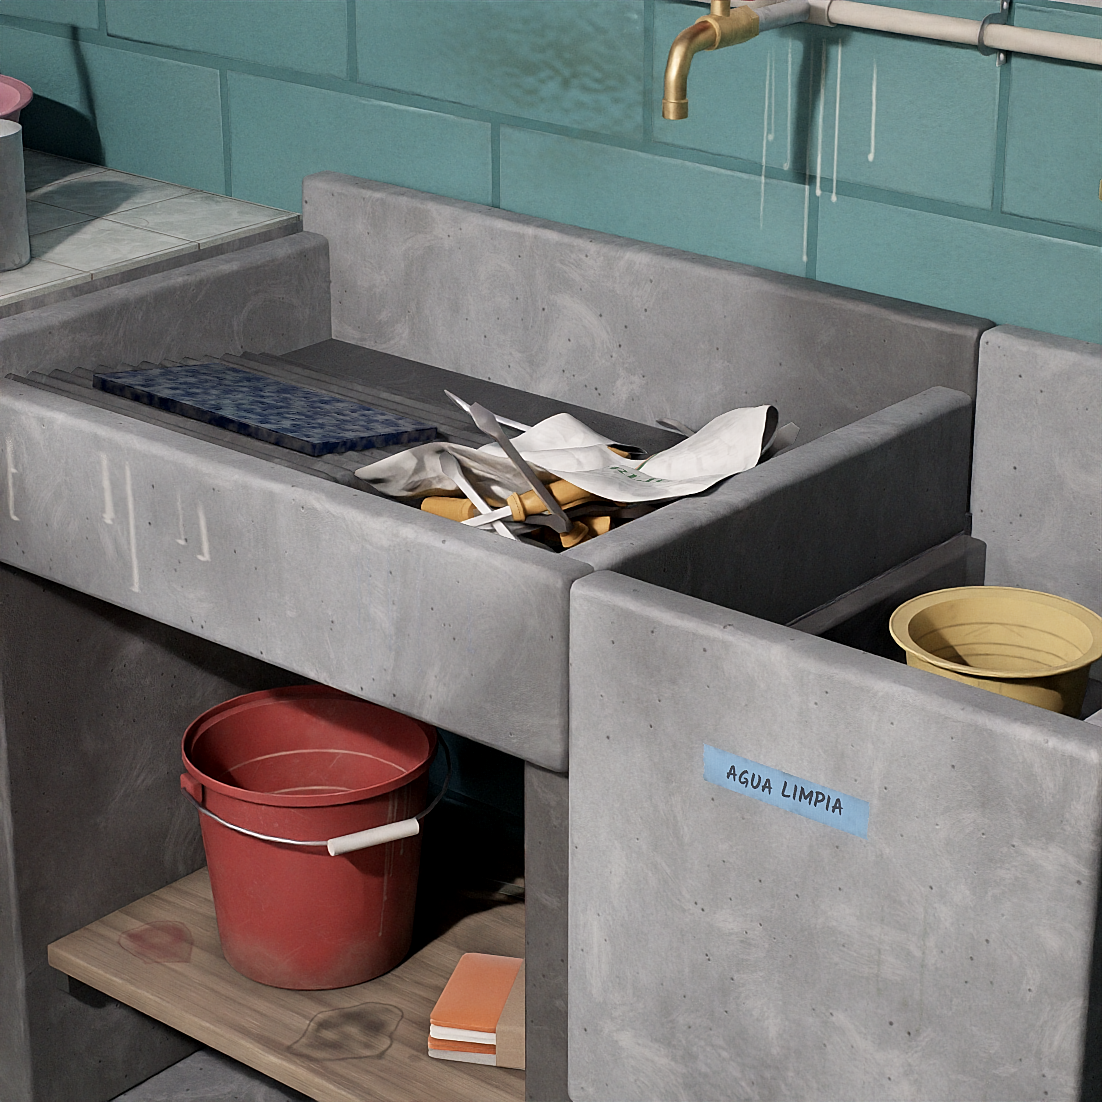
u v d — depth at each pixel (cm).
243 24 308.1
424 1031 270.4
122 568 248.0
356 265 300.4
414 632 225.5
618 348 279.5
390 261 296.9
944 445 251.8
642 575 220.6
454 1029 264.5
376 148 300.2
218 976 279.9
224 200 315.5
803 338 264.0
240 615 239.2
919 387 256.9
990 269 254.1
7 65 336.7
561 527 233.8
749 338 268.2
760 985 211.6
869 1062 206.6
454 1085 261.6
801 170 264.5
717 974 214.2
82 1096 295.6
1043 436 249.7
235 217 308.8
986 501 255.7
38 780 279.4
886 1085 206.1
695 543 225.2
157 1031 302.2
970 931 196.7
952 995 199.5
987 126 249.9
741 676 203.9
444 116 292.4
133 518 245.0
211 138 316.9
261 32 306.6
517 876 299.1
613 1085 225.5
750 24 246.0
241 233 303.7
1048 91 244.8
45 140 336.1
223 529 237.4
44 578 273.4
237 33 309.1
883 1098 206.7
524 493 236.8
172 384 270.2
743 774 206.4
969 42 244.1
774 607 236.6
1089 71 241.6
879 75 255.8
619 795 215.6
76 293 287.6
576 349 283.2
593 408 284.0
